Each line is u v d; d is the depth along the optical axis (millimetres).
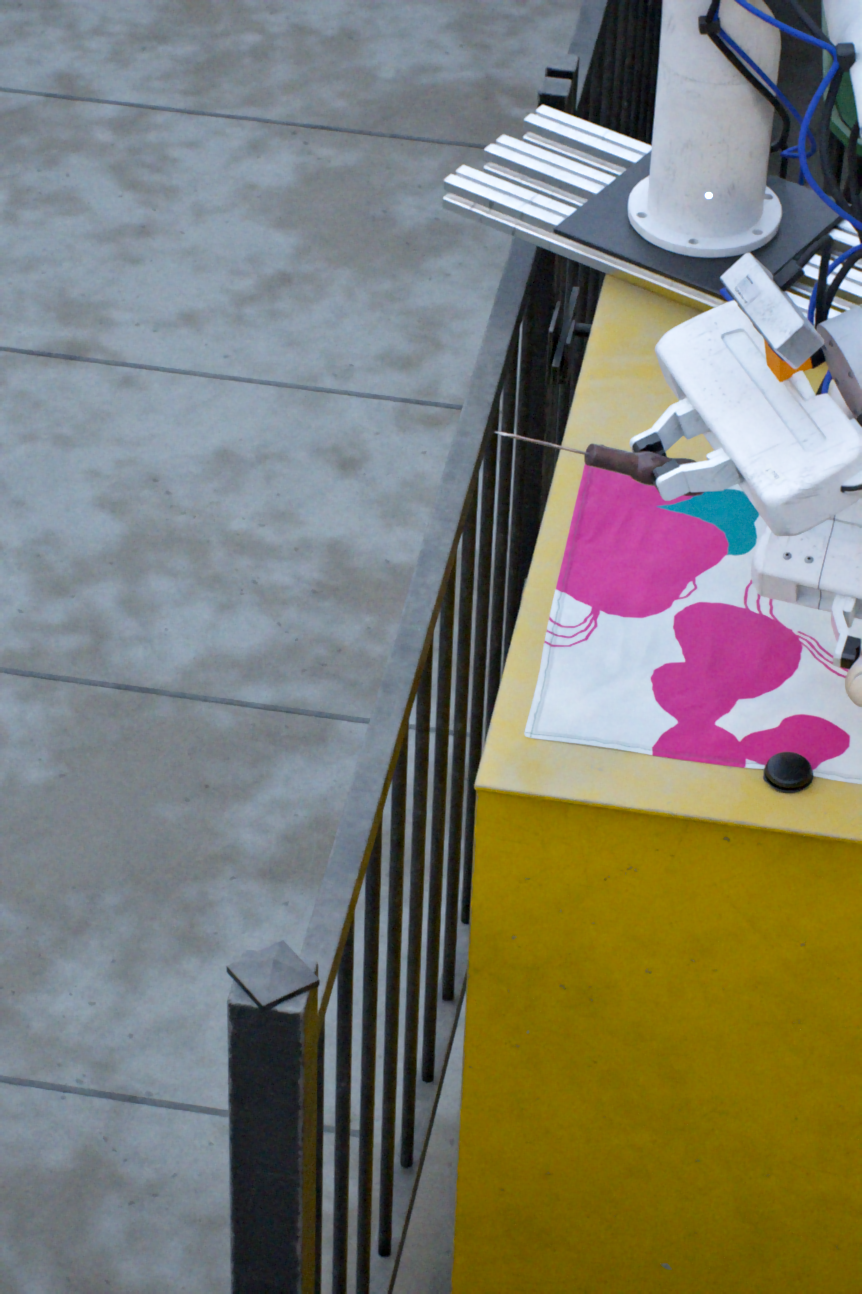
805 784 2422
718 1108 2601
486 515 3107
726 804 2410
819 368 2806
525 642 2537
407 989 3049
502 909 2508
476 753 3293
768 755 2449
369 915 2690
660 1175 2660
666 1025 2554
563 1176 2680
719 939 2488
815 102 2215
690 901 2470
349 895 2472
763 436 2177
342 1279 2810
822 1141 2604
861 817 2404
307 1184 2350
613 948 2513
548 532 2635
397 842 2785
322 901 2466
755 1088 2580
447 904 3277
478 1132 2665
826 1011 2516
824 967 2488
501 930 2522
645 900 2477
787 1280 2711
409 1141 3175
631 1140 2640
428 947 3164
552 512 2654
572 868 2469
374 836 2548
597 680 2504
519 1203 2709
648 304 2868
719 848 2432
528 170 2970
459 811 3197
